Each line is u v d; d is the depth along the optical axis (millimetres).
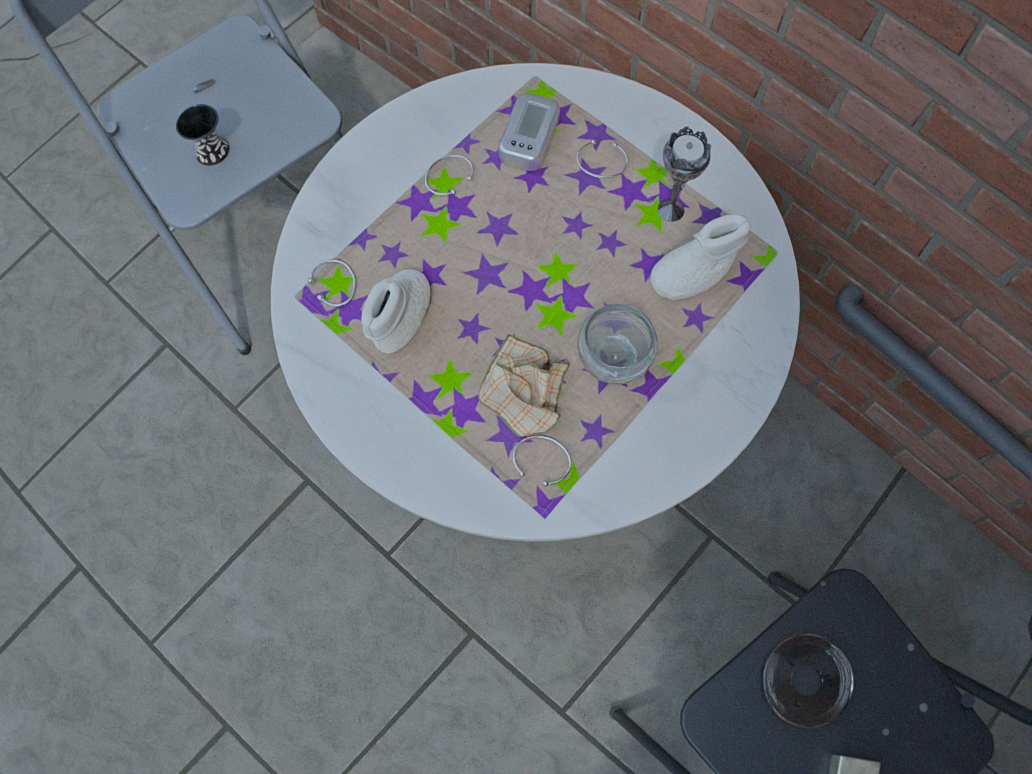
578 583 1758
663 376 1130
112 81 2160
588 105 1266
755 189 1222
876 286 1450
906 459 1795
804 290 1614
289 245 1190
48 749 1637
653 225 1200
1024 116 982
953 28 962
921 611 1735
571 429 1107
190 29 2213
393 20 1932
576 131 1249
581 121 1255
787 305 1164
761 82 1280
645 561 1773
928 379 1447
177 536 1783
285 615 1734
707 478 1088
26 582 1747
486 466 1091
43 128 2115
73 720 1658
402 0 1828
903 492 1817
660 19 1324
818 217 1429
